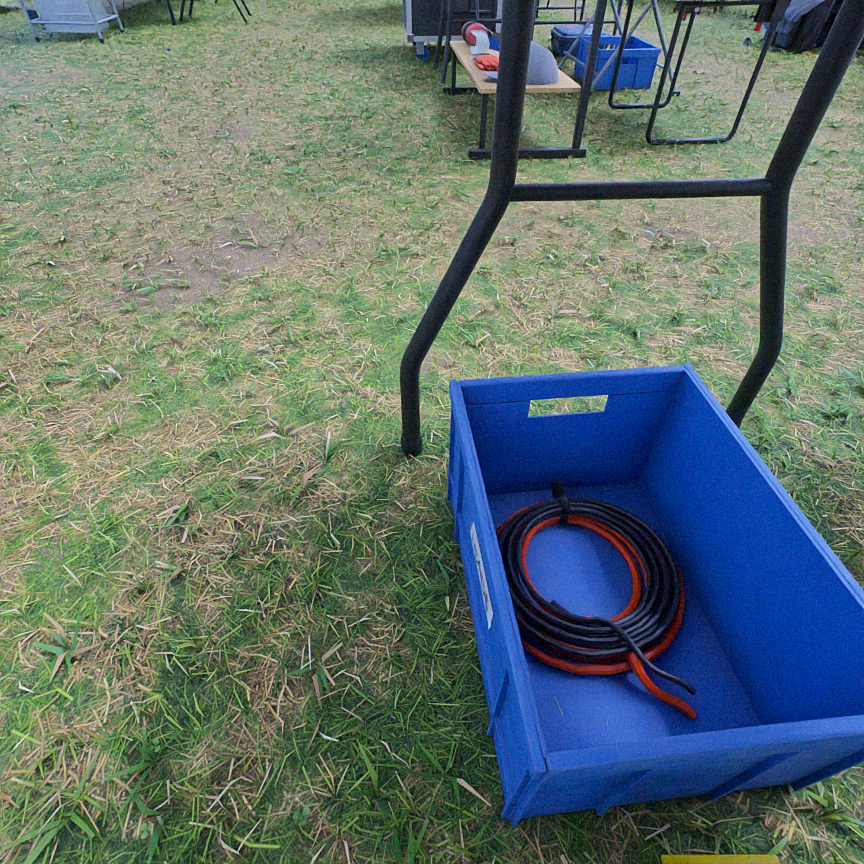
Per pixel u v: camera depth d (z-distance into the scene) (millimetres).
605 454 729
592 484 774
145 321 1106
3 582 670
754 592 539
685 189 571
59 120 2198
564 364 999
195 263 1292
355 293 1186
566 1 5375
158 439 855
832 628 446
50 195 1574
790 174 563
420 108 2314
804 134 536
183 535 722
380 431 869
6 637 619
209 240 1385
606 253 1304
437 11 2956
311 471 790
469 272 619
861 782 518
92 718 556
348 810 498
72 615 638
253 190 1641
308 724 552
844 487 783
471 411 644
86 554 700
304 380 964
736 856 365
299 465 815
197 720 554
